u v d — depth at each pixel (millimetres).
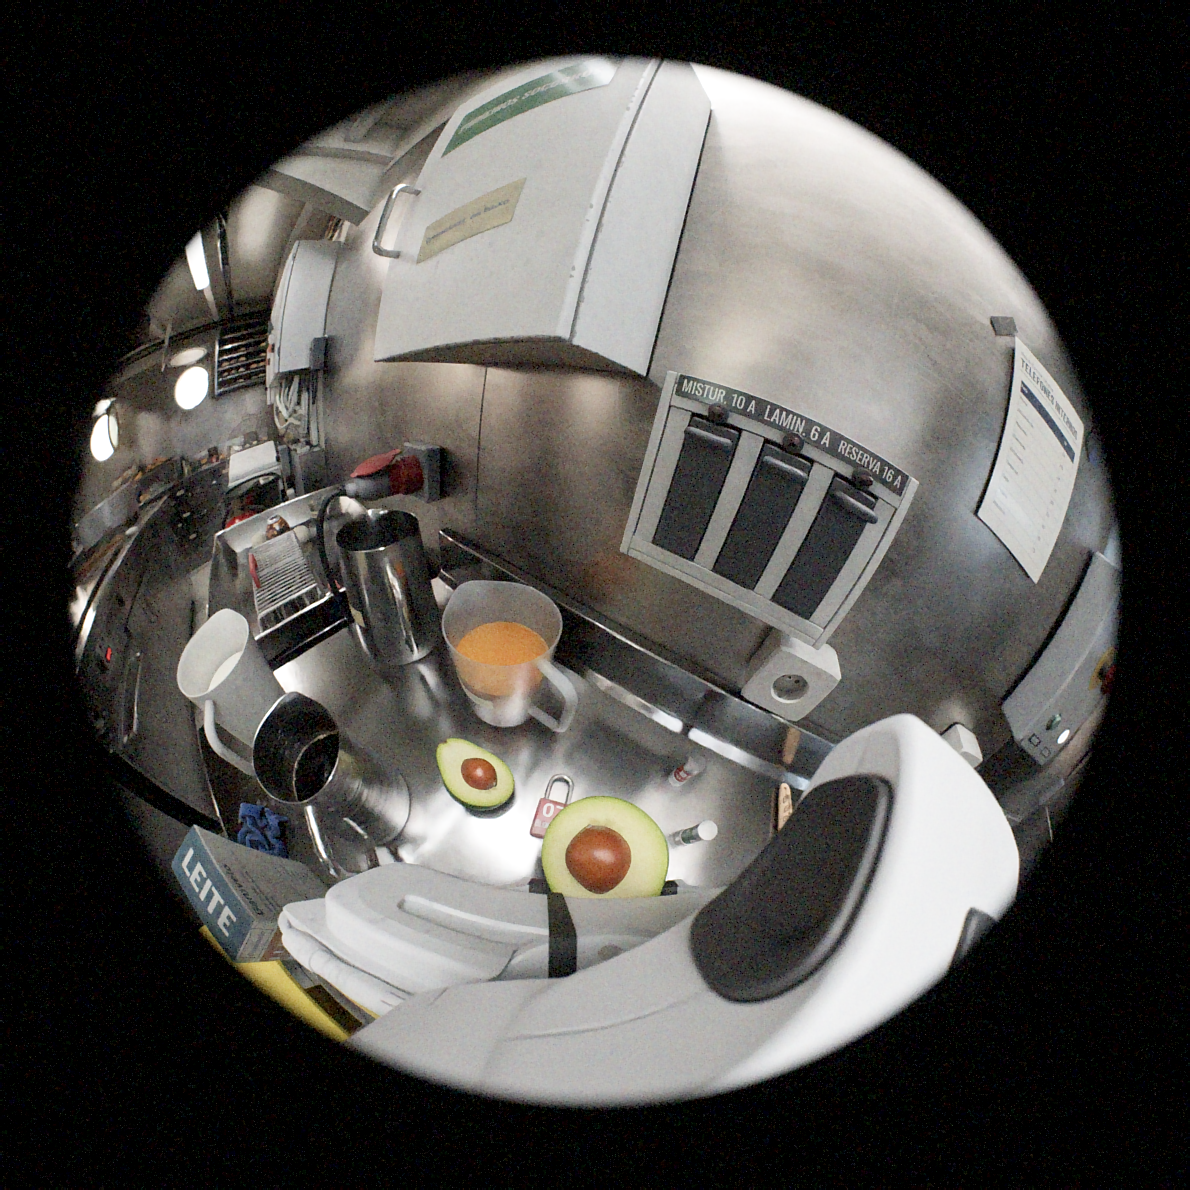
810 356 156
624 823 127
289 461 945
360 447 611
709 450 177
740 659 316
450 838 204
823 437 134
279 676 261
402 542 295
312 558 581
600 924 56
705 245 140
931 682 181
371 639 325
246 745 161
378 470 349
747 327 171
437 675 367
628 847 114
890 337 102
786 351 165
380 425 513
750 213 97
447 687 356
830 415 171
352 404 562
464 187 78
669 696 368
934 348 77
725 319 177
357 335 439
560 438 316
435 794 239
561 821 137
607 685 412
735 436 164
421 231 116
